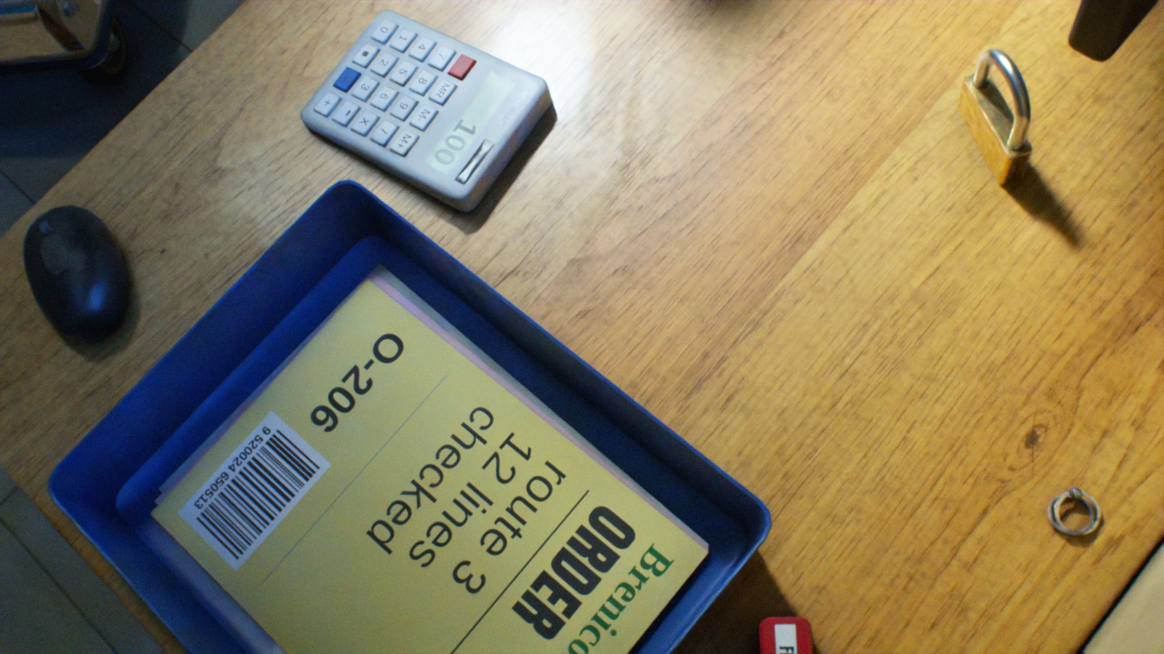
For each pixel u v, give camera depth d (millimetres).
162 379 671
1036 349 633
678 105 731
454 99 742
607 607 614
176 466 695
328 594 644
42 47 1599
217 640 628
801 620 533
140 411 672
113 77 1751
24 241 749
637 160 722
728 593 613
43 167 1752
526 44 770
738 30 744
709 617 610
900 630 591
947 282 656
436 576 637
